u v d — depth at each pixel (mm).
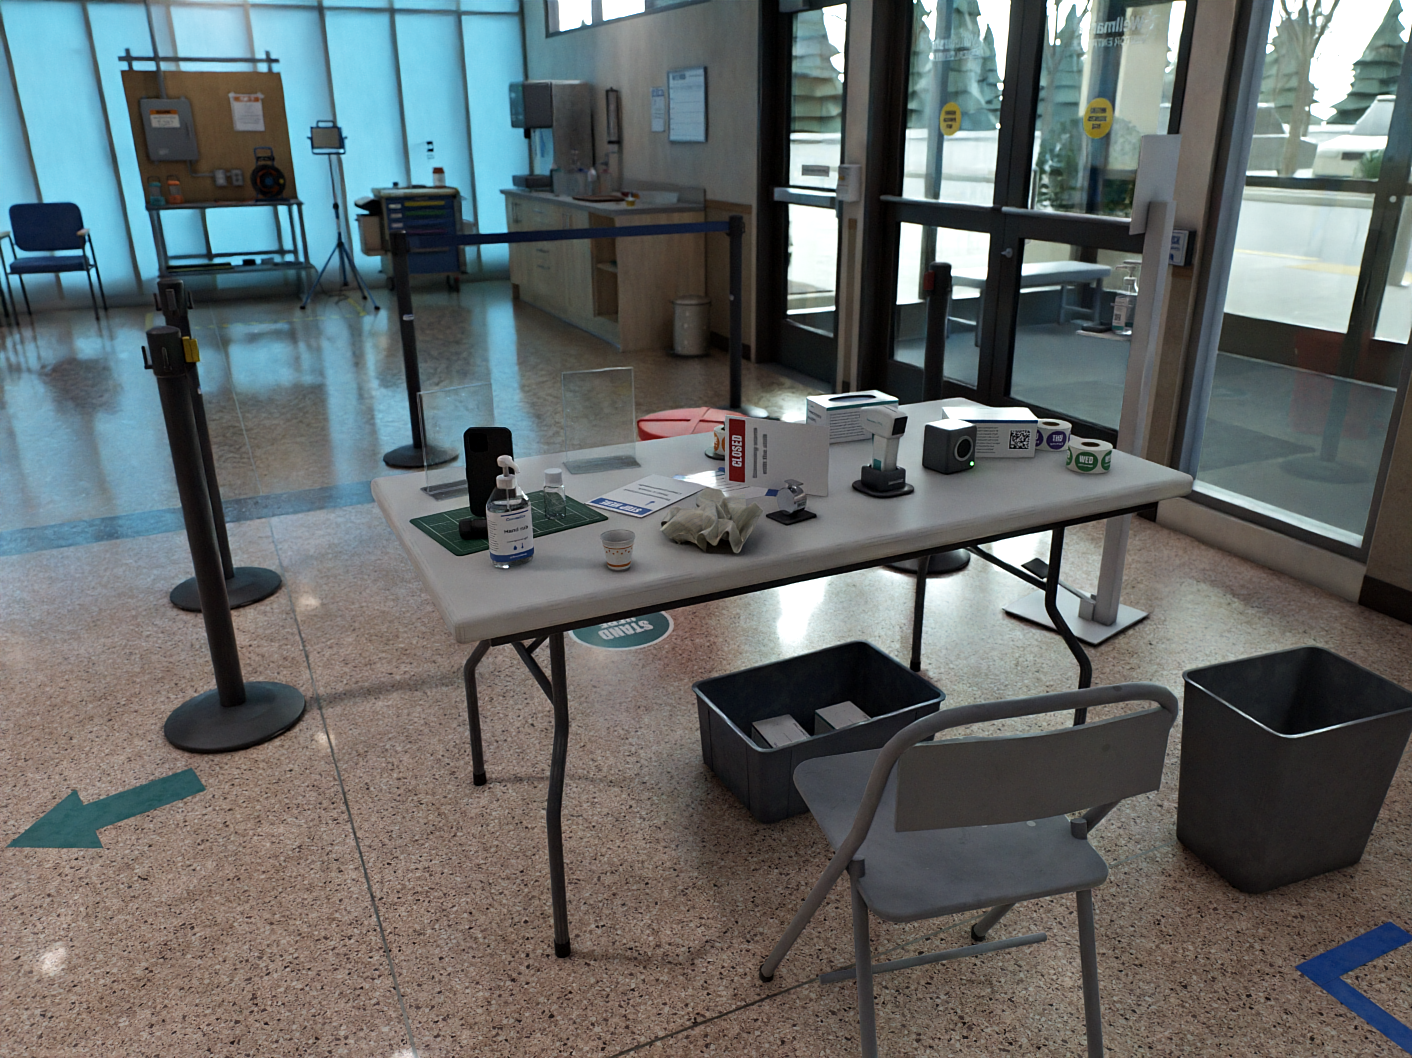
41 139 8417
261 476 4620
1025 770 1274
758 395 5910
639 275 6922
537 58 9504
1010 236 4589
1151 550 3747
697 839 2260
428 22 9341
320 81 9127
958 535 1940
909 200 5071
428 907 2070
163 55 8586
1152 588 3445
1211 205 3596
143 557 3763
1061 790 1299
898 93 5121
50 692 2870
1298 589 3428
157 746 2615
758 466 2105
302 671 2968
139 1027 1800
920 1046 1750
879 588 3462
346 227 9584
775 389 6039
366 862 2198
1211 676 2169
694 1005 1835
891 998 1846
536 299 8795
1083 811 2340
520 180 8451
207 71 8671
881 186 5321
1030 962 1922
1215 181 3567
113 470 4718
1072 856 1494
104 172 8667
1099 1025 1545
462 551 1811
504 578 1708
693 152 7001
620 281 6879
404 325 4622
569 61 8793
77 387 6226
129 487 4494
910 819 1278
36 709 2786
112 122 8582
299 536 3942
